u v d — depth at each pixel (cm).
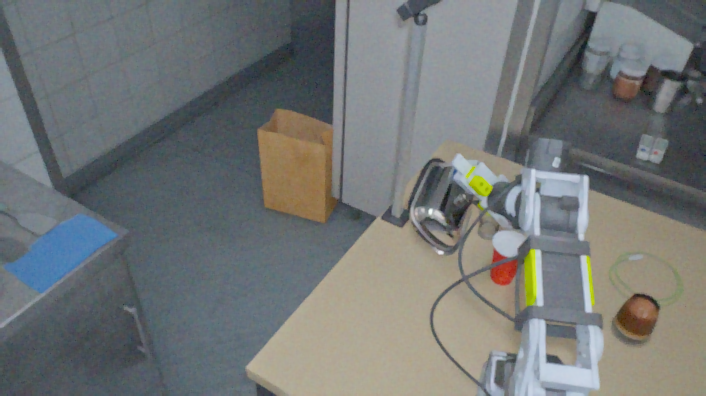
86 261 120.7
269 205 269.7
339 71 220.7
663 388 110.0
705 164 156.4
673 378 111.7
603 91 184.7
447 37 189.1
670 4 196.9
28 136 175.6
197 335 215.3
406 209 144.6
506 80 158.6
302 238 256.5
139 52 277.7
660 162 156.2
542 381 63.6
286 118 258.9
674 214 154.8
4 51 159.1
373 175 241.4
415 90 119.6
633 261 135.6
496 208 93.5
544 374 63.4
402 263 132.2
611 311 123.9
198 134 314.2
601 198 153.0
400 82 208.6
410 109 122.4
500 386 81.3
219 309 224.9
